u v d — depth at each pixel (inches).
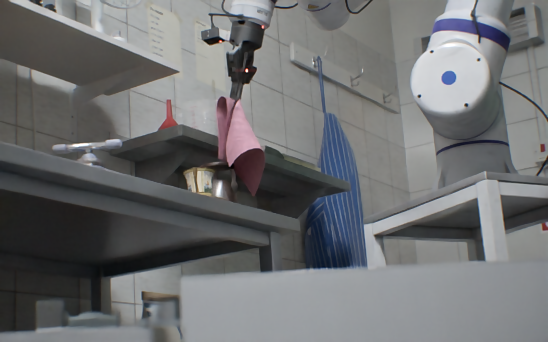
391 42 166.02
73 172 59.44
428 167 158.32
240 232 76.00
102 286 89.36
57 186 60.12
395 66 165.23
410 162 160.41
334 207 131.20
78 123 95.59
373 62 157.92
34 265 83.17
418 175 159.10
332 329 29.40
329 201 131.80
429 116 73.62
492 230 68.79
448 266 30.25
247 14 81.73
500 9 74.29
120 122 101.02
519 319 29.97
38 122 90.98
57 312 29.23
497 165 77.26
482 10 73.85
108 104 100.00
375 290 29.84
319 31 143.88
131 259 87.84
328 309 29.56
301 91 135.39
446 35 73.90
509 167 77.84
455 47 72.72
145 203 67.02
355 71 151.48
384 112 157.50
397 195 155.10
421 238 84.95
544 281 30.38
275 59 131.10
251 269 115.82
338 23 87.65
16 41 83.52
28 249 80.18
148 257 86.86
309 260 127.61
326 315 29.50
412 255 155.19
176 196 67.63
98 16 91.39
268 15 82.69
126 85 95.73
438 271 30.18
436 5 163.24
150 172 99.95
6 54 86.15
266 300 29.47
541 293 30.26
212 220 73.18
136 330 28.96
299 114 133.55
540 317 30.05
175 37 112.46
